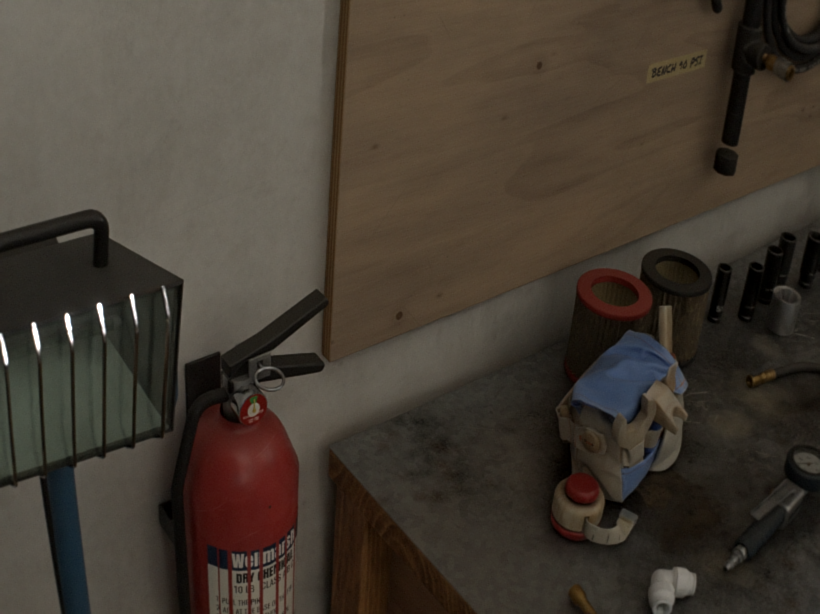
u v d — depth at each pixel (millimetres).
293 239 1236
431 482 1339
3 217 995
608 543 1266
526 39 1307
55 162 1009
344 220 1246
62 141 1005
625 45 1425
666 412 1283
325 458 1417
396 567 1418
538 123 1381
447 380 1506
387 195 1271
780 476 1400
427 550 1251
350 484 1349
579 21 1352
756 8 1507
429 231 1338
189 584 1237
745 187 1759
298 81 1152
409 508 1301
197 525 1176
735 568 1265
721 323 1666
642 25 1431
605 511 1326
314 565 1491
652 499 1348
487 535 1279
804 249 1757
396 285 1341
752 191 1778
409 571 1393
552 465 1383
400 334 1381
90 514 1208
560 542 1279
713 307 1653
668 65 1499
